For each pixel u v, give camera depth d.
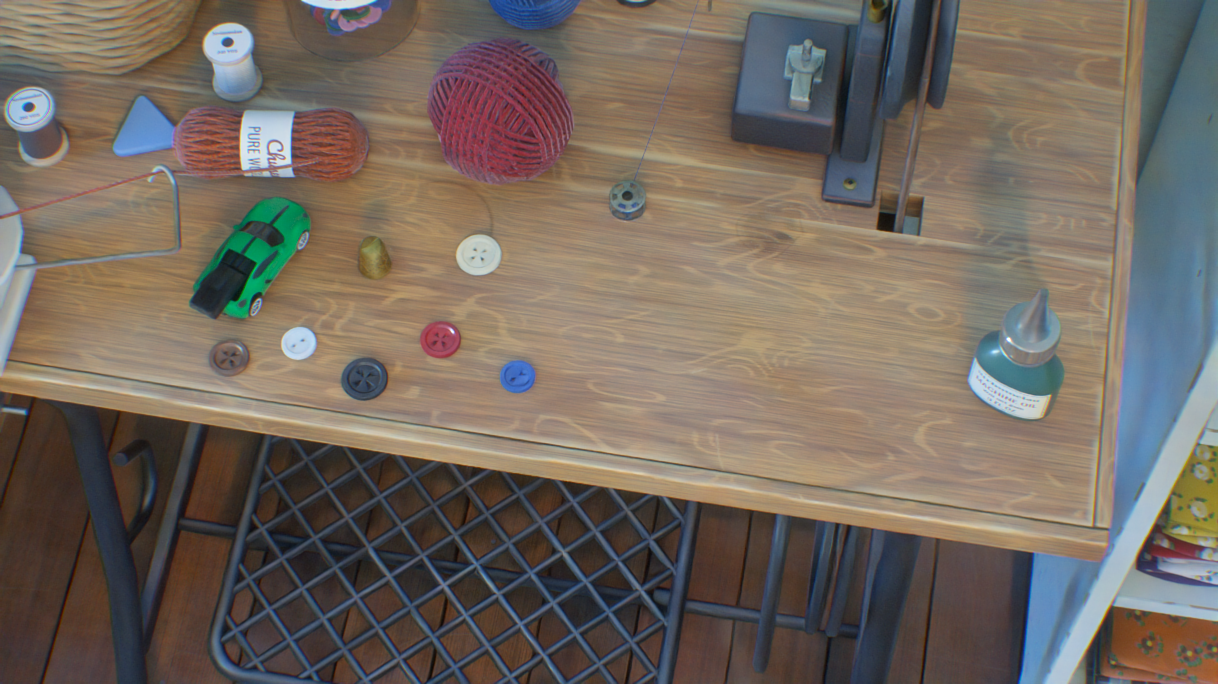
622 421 1.195
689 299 1.229
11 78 1.299
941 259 1.241
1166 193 1.482
